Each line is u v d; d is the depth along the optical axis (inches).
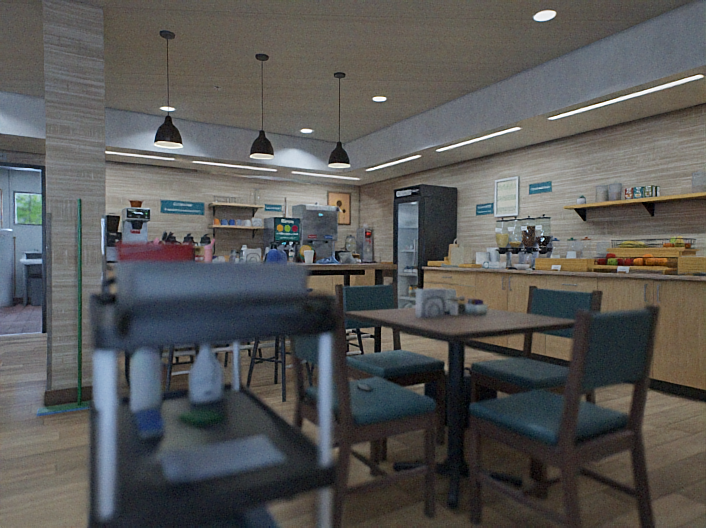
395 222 259.90
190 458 46.01
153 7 134.32
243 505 39.26
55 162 129.72
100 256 135.45
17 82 195.22
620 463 96.04
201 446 49.59
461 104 204.10
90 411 57.98
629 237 179.45
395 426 71.39
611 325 61.03
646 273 156.60
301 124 249.63
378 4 131.06
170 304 33.81
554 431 62.14
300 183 318.35
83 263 133.41
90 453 45.86
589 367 59.87
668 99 154.93
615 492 84.24
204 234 271.69
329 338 43.32
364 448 101.41
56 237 130.13
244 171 288.79
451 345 87.33
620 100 155.01
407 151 236.18
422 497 81.26
